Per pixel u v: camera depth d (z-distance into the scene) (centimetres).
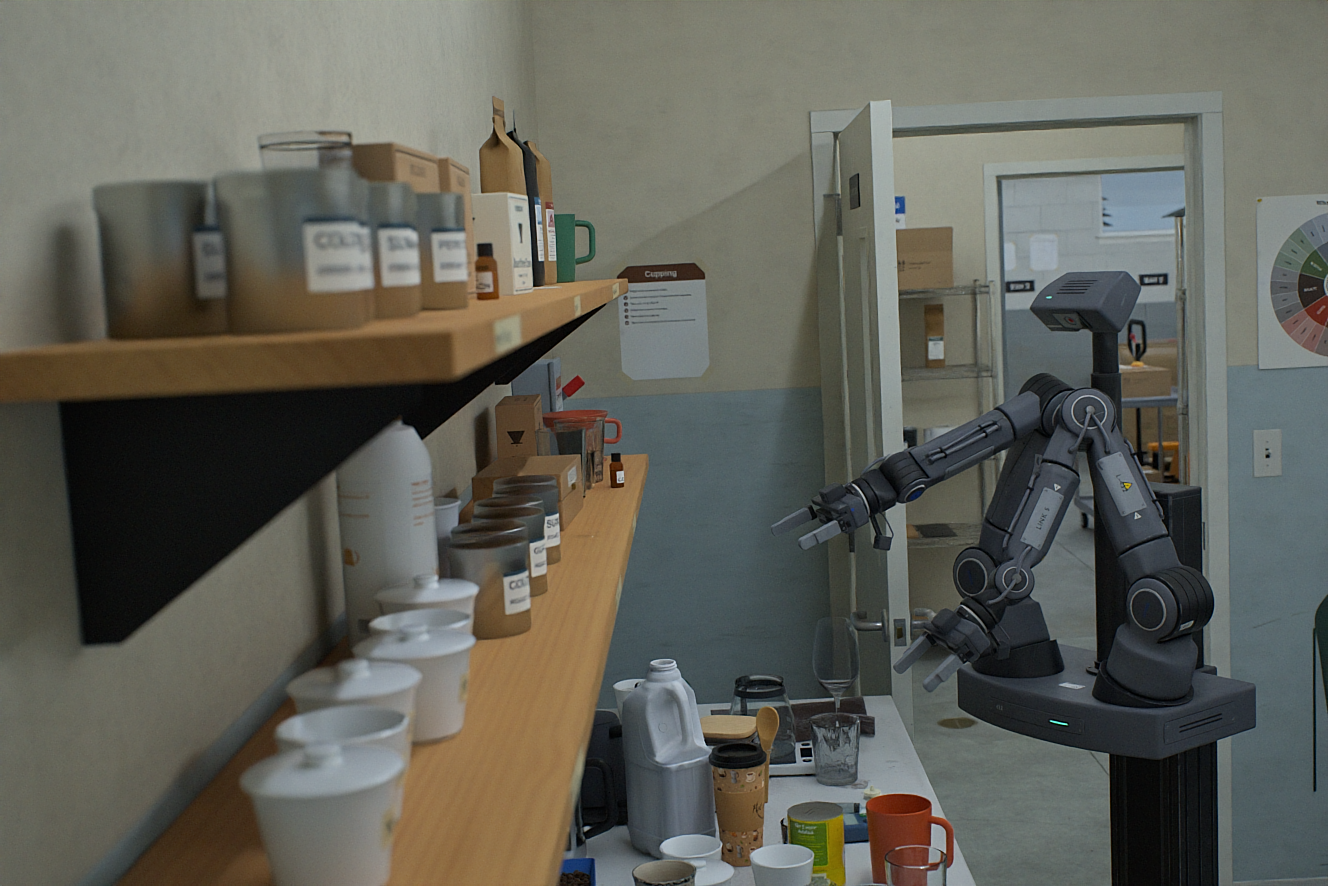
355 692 112.0
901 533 326.2
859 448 384.6
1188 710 273.8
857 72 403.1
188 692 115.0
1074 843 487.2
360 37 187.9
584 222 286.5
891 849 219.1
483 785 113.9
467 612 146.2
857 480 282.5
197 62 124.4
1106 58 402.3
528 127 381.3
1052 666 297.2
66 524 94.5
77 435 94.1
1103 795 527.9
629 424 413.6
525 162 243.2
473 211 179.4
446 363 83.7
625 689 314.9
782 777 273.4
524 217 188.5
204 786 117.5
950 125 403.2
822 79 403.4
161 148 114.9
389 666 118.6
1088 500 1019.6
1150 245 1328.5
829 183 404.9
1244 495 414.6
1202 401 412.2
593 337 411.1
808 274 408.9
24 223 90.6
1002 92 403.5
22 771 86.7
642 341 410.9
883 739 291.7
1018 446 297.5
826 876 222.9
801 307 409.9
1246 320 409.5
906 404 723.3
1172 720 271.6
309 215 89.5
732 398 412.6
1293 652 419.3
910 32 401.9
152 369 83.8
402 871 98.2
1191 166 409.6
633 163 406.1
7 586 86.1
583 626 162.5
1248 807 424.1
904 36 402.1
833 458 412.8
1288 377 411.1
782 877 215.3
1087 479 1224.3
